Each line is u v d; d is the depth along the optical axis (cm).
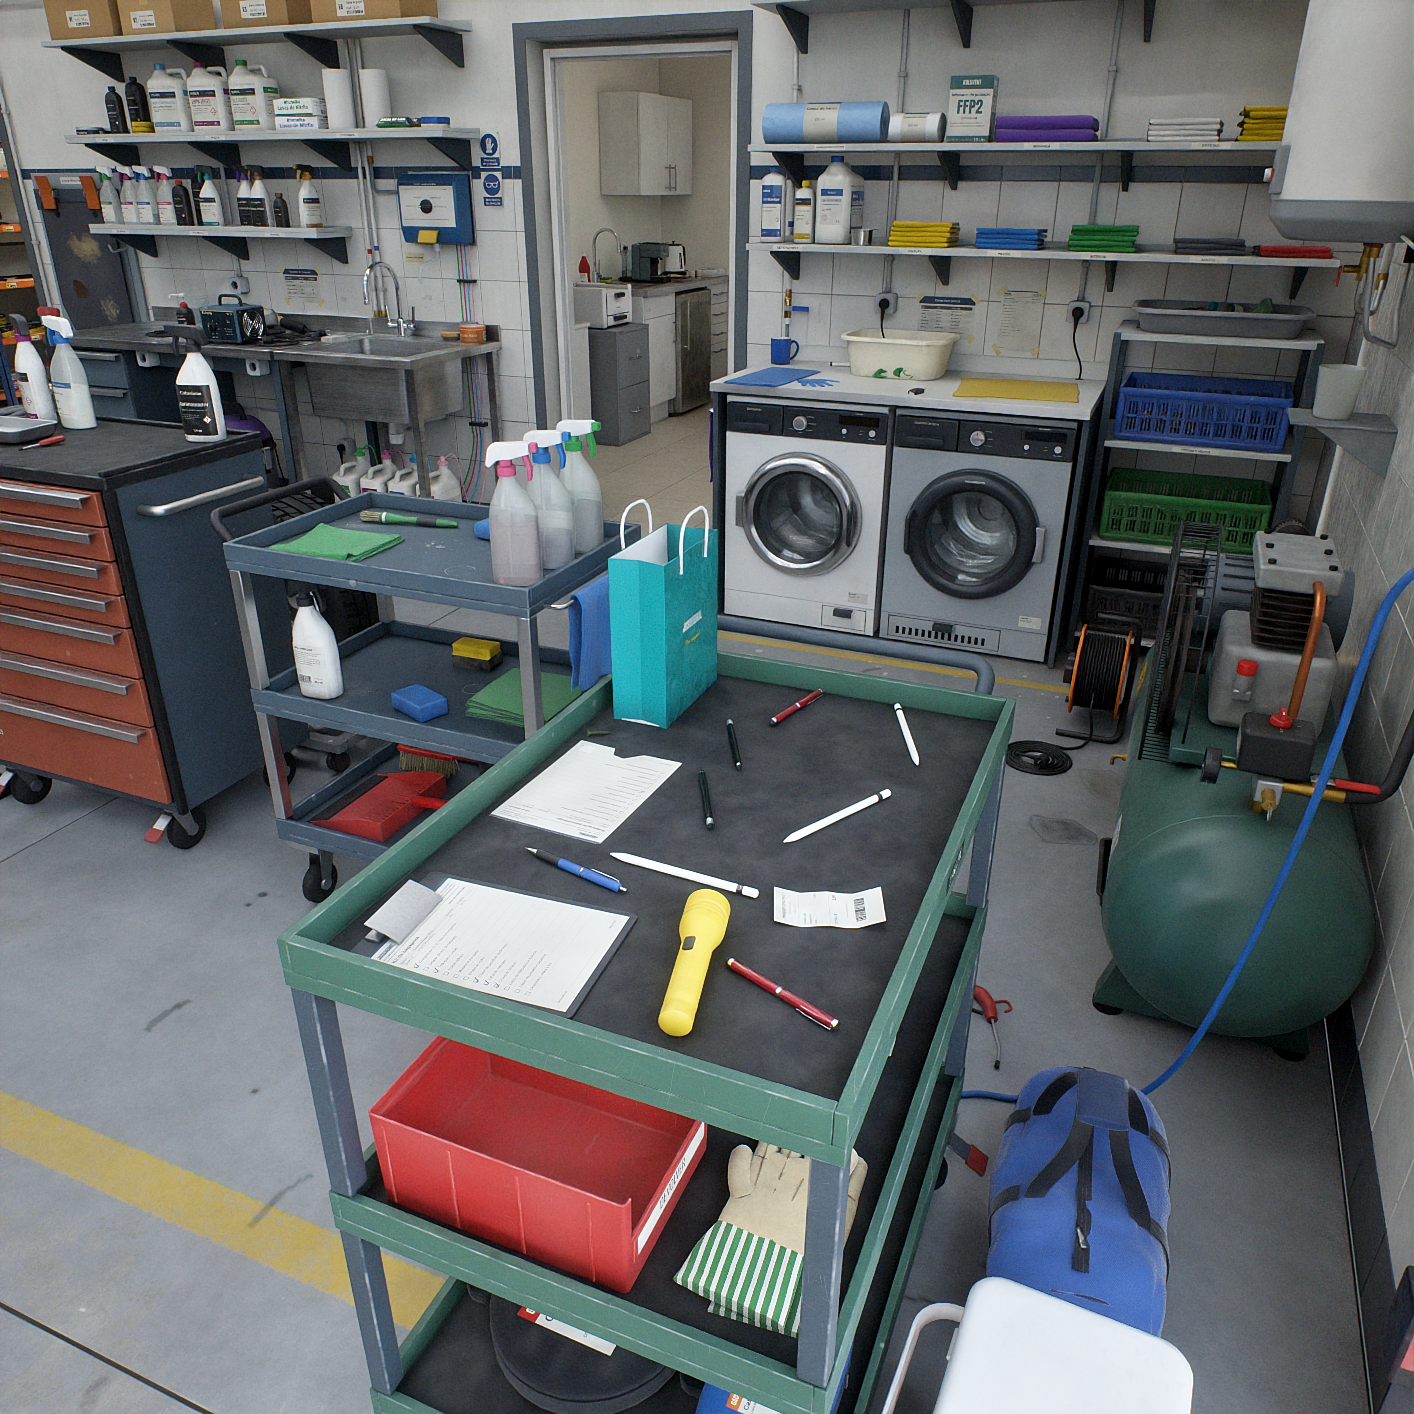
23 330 268.2
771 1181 118.5
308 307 519.4
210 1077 207.0
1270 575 198.5
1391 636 226.7
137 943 243.4
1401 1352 111.9
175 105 475.4
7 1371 155.1
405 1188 116.3
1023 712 353.1
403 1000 97.7
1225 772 201.4
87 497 231.9
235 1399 151.9
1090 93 364.8
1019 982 233.1
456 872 117.5
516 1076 133.6
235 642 272.4
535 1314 134.3
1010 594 381.7
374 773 273.2
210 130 473.1
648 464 663.9
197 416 258.1
